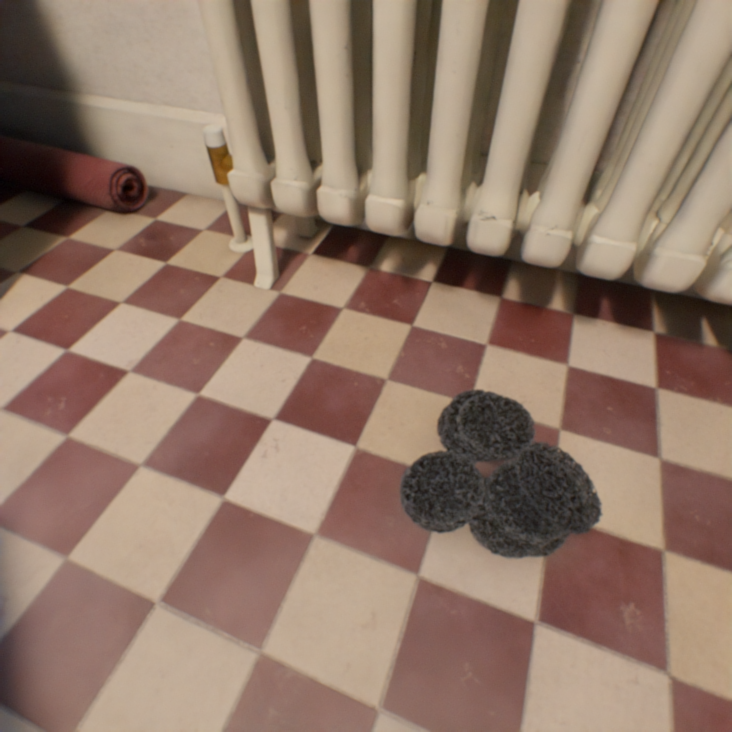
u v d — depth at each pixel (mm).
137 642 349
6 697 327
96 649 346
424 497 398
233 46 432
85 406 500
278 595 370
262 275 634
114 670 338
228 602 367
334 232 726
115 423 485
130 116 744
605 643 345
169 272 660
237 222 668
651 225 451
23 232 736
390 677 333
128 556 392
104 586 376
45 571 385
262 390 513
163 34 633
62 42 702
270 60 420
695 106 334
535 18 329
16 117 835
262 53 421
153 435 474
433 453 425
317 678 333
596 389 509
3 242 717
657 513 413
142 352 554
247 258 682
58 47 711
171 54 650
